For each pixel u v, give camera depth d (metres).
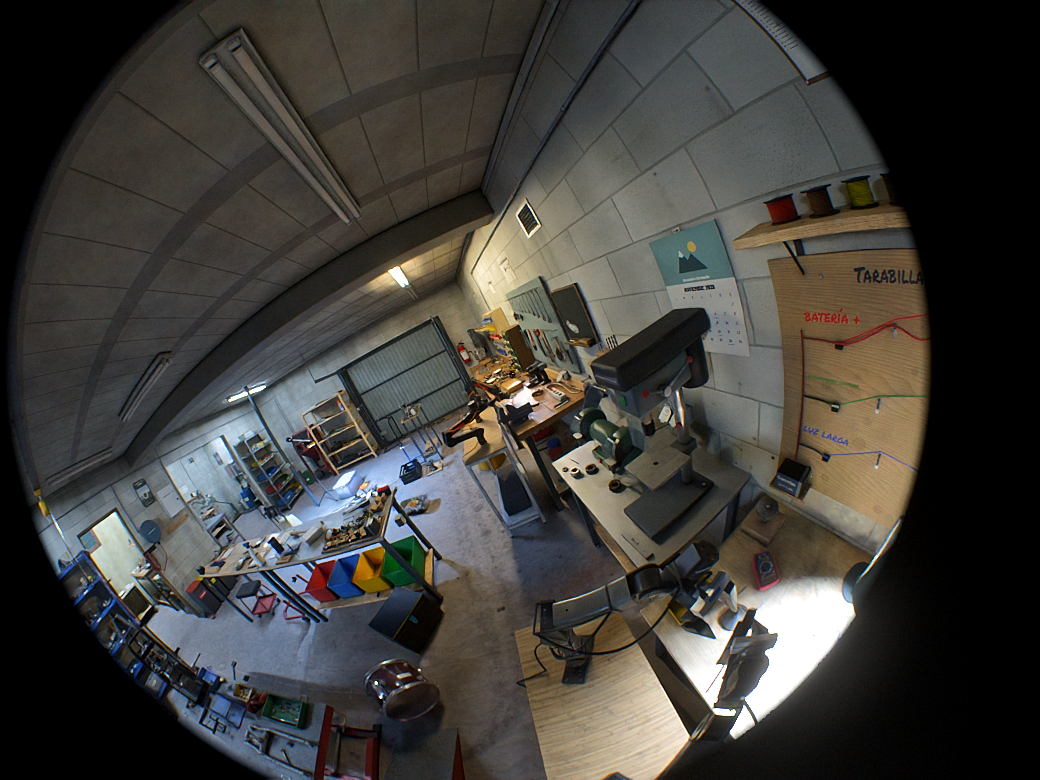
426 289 5.383
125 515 1.233
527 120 0.918
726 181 0.370
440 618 1.433
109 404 0.843
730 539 0.509
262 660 0.980
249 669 0.812
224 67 0.186
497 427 2.228
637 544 0.705
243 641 1.181
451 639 1.220
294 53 0.296
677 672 0.408
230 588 2.144
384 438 6.181
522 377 3.131
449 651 1.121
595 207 0.927
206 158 0.429
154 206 0.393
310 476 5.786
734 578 0.379
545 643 0.374
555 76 0.599
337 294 1.953
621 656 0.401
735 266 0.479
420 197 1.611
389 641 1.291
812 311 0.269
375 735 0.436
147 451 1.869
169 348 1.179
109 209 0.216
